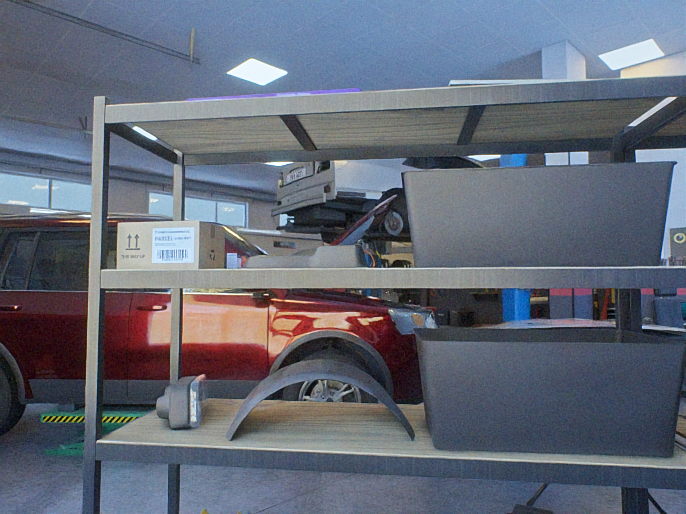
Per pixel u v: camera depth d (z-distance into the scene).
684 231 5.716
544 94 1.424
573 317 5.348
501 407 1.431
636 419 1.395
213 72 6.385
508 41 5.564
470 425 1.442
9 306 3.420
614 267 1.374
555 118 1.714
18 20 5.113
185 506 2.602
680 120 1.737
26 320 3.432
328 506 2.600
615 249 1.451
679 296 5.740
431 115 1.681
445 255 1.526
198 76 6.507
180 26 5.239
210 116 1.559
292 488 2.828
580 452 1.415
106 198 1.613
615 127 1.814
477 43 5.621
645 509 1.836
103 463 3.224
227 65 6.181
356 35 5.434
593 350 1.397
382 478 2.971
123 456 1.532
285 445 1.499
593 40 5.554
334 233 6.388
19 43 5.605
